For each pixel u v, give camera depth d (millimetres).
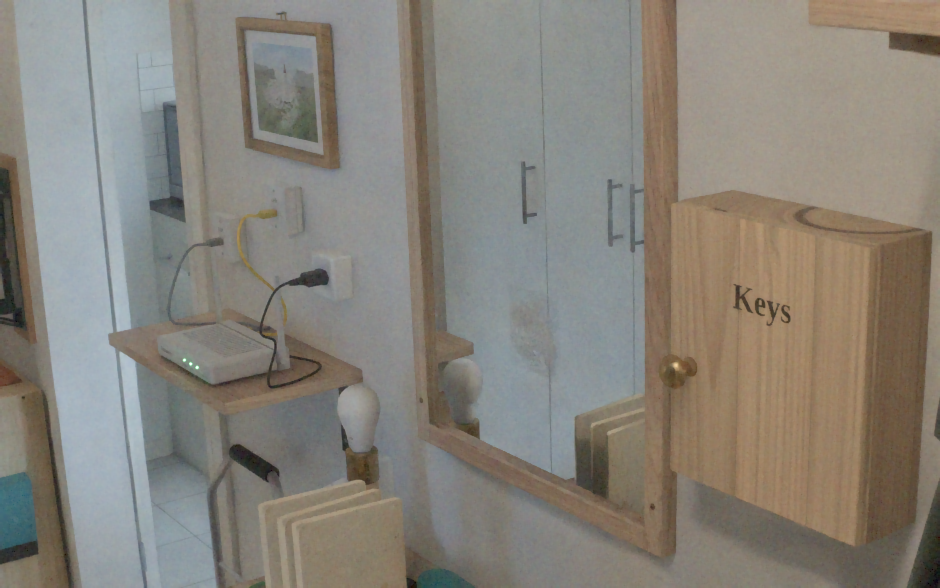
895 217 1267
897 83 1236
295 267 2262
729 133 1422
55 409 3452
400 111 1921
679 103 1474
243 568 2678
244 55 2244
